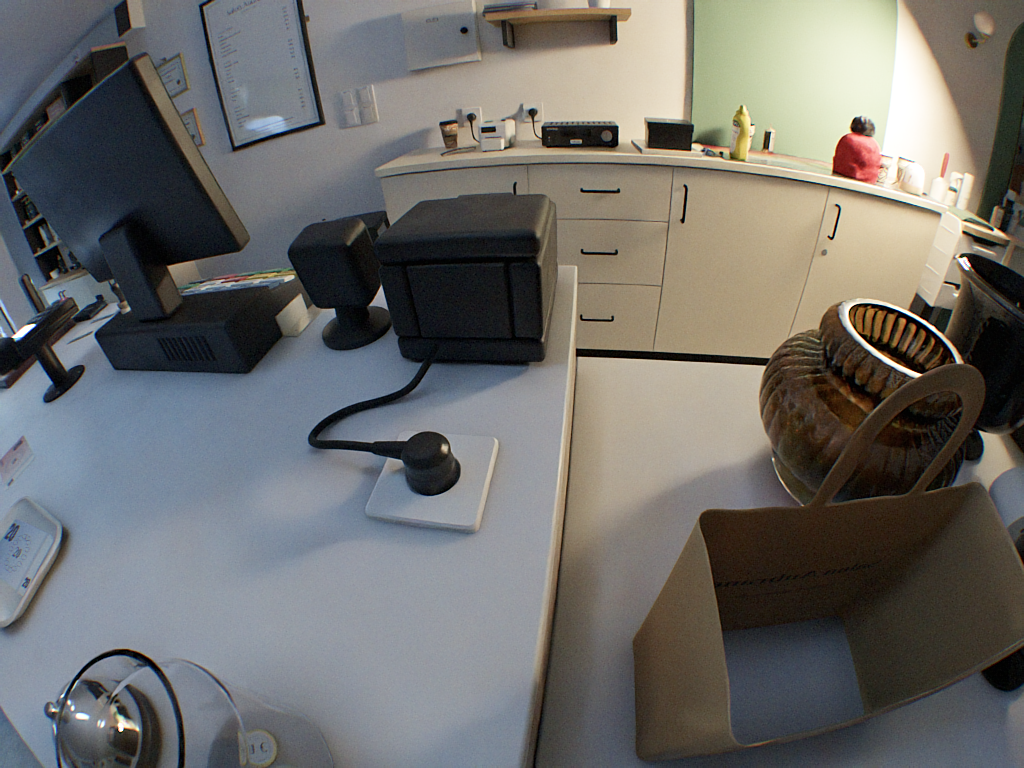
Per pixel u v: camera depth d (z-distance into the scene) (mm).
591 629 344
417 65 1394
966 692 193
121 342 439
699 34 1174
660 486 458
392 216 1523
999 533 143
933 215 1043
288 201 1948
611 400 574
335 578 242
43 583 217
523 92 1482
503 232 312
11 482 312
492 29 1316
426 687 190
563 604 366
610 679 307
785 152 1395
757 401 544
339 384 398
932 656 175
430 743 166
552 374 381
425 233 325
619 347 1757
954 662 151
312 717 174
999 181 1044
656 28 1210
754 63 1191
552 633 347
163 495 299
